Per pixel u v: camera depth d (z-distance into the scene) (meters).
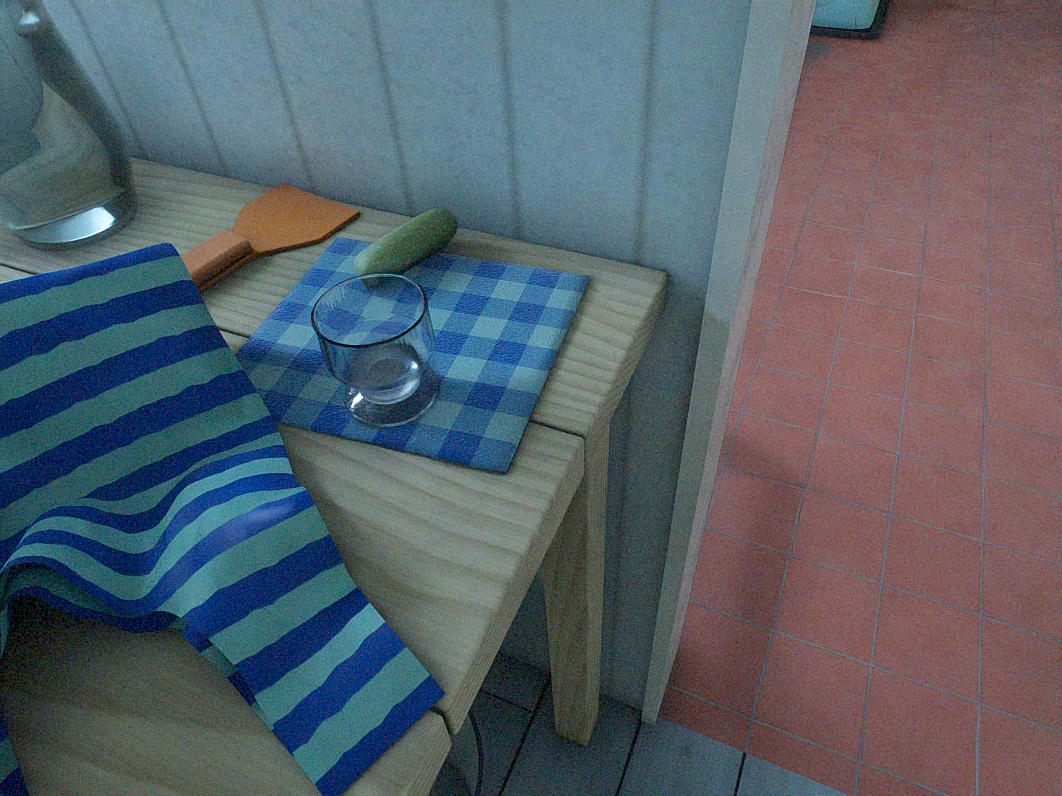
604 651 0.996
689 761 1.031
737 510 1.322
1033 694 1.074
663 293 0.515
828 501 1.327
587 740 1.033
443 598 0.345
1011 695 1.075
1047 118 2.295
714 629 1.166
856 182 2.082
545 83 0.459
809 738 1.046
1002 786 0.992
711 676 1.114
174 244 0.566
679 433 0.632
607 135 0.466
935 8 2.986
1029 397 1.482
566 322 0.476
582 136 0.474
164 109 0.617
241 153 0.615
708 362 0.543
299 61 0.525
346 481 0.396
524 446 0.408
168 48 0.568
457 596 0.345
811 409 1.485
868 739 1.041
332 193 0.604
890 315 1.676
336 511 0.382
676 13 0.399
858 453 1.401
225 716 0.310
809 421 1.463
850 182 2.083
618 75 0.436
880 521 1.293
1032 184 2.034
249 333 0.488
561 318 0.479
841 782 1.004
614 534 0.785
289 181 0.615
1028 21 2.847
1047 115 2.309
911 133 2.266
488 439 0.408
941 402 1.483
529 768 1.034
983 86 2.471
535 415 0.424
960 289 1.730
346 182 0.589
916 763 1.016
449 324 0.481
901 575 1.218
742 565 1.244
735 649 1.142
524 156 0.503
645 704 1.025
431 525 0.374
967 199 1.996
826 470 1.376
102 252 0.563
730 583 1.221
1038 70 2.539
